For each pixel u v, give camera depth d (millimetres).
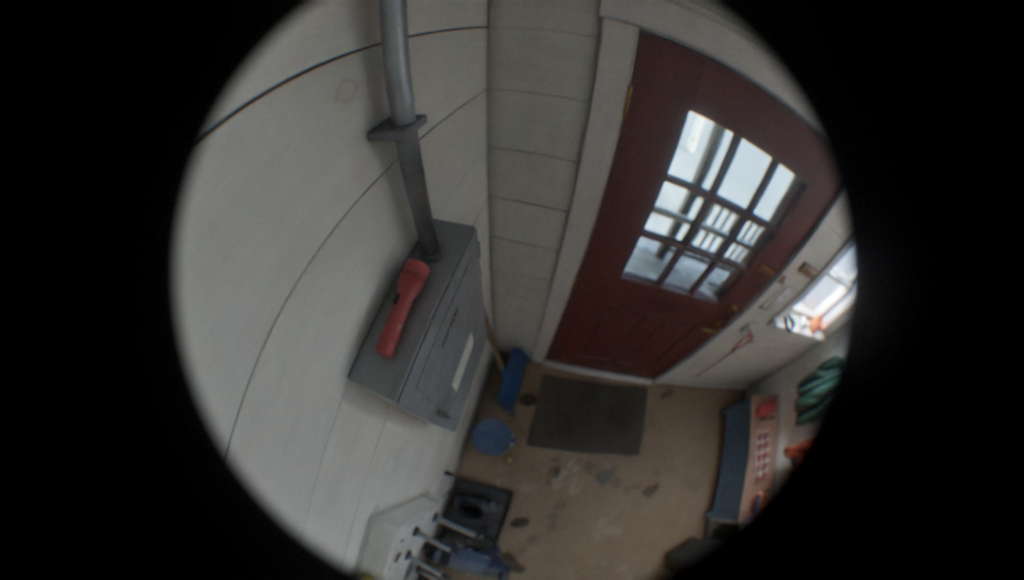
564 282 1179
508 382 1709
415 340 403
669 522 1089
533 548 1085
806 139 332
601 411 1758
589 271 1114
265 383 181
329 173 247
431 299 448
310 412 259
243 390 146
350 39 170
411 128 289
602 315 1359
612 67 477
